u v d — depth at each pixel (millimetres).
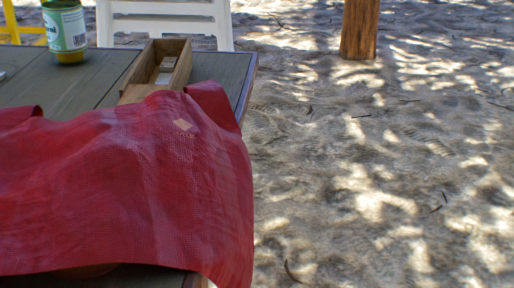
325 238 1762
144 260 497
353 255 1696
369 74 2927
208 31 2346
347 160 2181
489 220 1845
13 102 843
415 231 1795
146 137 627
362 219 1849
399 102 2653
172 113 673
